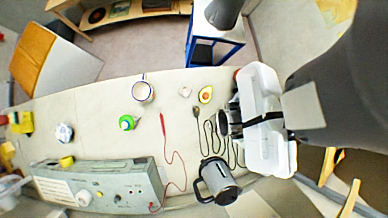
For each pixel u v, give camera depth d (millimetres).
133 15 942
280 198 345
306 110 69
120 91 425
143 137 449
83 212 225
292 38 1023
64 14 577
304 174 422
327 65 53
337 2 373
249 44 1709
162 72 482
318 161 457
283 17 1036
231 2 391
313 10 634
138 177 311
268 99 142
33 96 283
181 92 456
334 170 320
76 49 595
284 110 101
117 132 414
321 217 157
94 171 272
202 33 545
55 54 398
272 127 130
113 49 1131
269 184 465
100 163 340
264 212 303
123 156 415
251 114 170
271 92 137
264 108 133
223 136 233
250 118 171
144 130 452
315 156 516
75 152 327
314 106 62
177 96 499
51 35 317
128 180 299
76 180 222
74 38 904
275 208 303
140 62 1245
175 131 491
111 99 411
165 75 486
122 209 273
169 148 480
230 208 375
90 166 299
